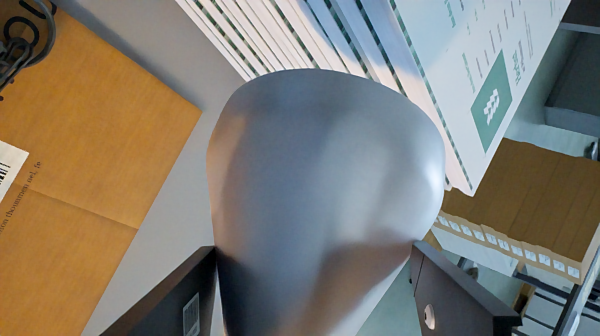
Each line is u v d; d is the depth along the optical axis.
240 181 0.147
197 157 0.375
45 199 0.291
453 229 2.472
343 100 0.144
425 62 0.246
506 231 2.154
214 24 0.312
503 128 0.367
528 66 0.366
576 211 2.074
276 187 0.140
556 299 5.640
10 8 0.247
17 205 0.280
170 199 0.368
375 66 0.261
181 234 0.387
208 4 0.290
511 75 0.345
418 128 0.150
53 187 0.292
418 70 0.243
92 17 0.284
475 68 0.294
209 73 0.359
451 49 0.263
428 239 2.780
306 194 0.138
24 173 0.277
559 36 3.926
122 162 0.322
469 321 0.100
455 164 0.325
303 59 0.284
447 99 0.279
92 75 0.289
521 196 2.192
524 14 0.327
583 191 2.096
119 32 0.299
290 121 0.143
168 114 0.337
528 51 0.356
